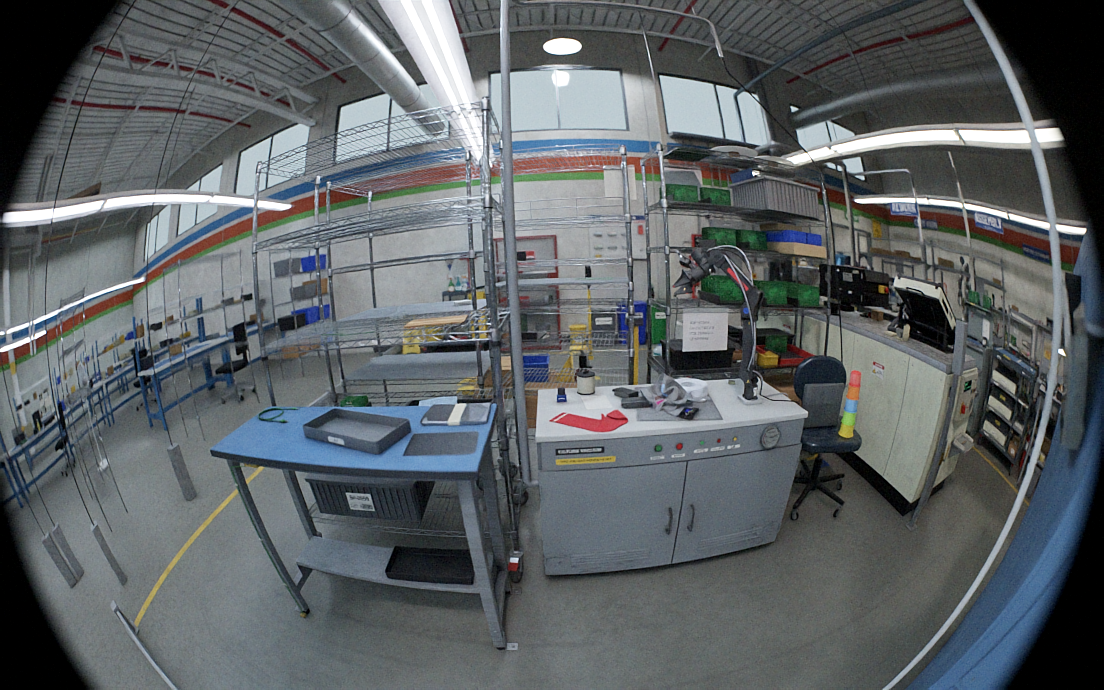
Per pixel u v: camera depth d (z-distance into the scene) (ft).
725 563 5.133
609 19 14.494
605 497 4.780
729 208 6.927
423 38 5.040
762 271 19.722
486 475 4.468
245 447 3.257
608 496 4.776
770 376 8.474
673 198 6.777
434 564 4.530
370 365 8.306
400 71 10.123
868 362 6.206
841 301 7.694
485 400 5.916
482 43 16.285
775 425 4.558
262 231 18.852
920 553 3.246
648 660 3.610
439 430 3.816
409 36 4.891
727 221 18.607
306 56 12.467
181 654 1.350
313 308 17.534
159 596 2.242
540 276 18.062
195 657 1.614
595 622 4.390
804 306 6.919
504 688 3.314
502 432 4.790
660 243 19.461
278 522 6.096
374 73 9.153
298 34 9.550
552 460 4.640
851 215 14.253
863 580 3.605
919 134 4.184
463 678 3.431
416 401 5.963
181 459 5.852
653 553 5.048
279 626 3.515
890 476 5.124
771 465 4.713
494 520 4.636
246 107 14.774
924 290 4.658
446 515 6.947
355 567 4.302
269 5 4.985
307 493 7.308
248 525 5.737
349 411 4.012
